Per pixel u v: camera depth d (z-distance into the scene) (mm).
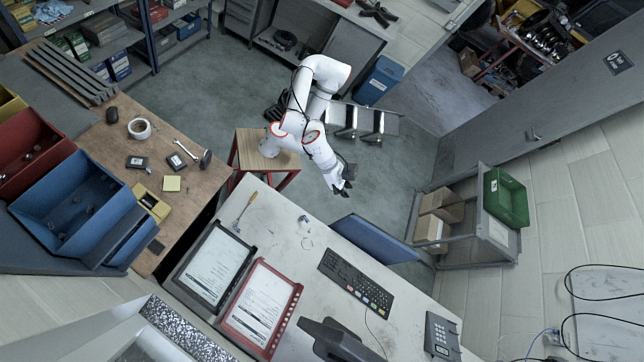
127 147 1066
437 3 1921
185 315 770
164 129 1147
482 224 1486
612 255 974
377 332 1024
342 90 2633
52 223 429
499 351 1212
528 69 4252
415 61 2434
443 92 3446
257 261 1082
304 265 1115
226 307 973
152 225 645
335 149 2460
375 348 991
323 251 1164
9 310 188
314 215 2055
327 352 945
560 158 1505
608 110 1149
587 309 948
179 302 933
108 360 361
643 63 1080
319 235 1200
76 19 1448
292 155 1455
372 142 2614
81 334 306
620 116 1235
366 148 2552
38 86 1131
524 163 1779
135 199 473
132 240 574
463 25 4458
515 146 1704
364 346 613
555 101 1557
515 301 1295
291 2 2745
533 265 1316
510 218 1557
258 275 1052
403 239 2101
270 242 1138
